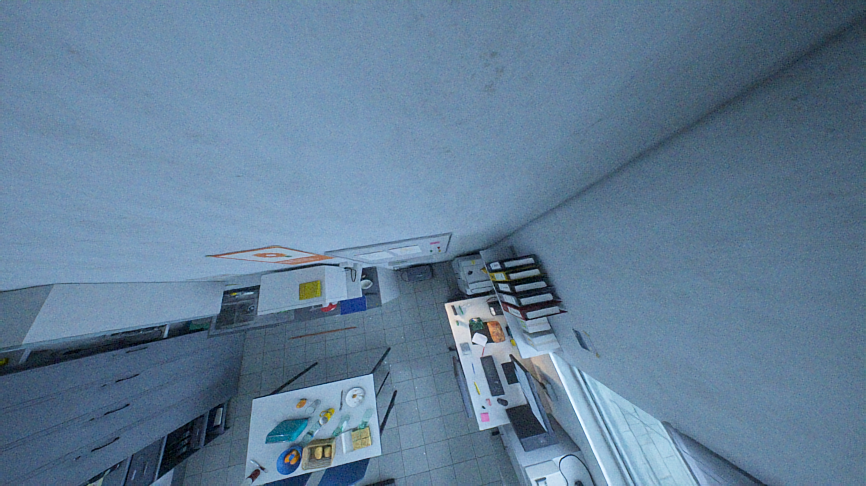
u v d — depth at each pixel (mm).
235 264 862
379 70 196
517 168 445
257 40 159
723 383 452
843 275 285
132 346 1538
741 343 406
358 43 172
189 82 178
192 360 1817
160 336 1716
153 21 139
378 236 814
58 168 242
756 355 390
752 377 404
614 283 661
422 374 2189
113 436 1323
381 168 356
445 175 420
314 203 442
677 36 214
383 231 755
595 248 698
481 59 202
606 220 627
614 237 616
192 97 191
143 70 165
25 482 1039
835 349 306
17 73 153
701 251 427
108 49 149
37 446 1090
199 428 1778
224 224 467
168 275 849
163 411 1565
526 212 847
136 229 419
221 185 326
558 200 752
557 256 922
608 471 1010
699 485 535
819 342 318
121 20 136
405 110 246
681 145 412
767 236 339
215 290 1167
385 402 2079
